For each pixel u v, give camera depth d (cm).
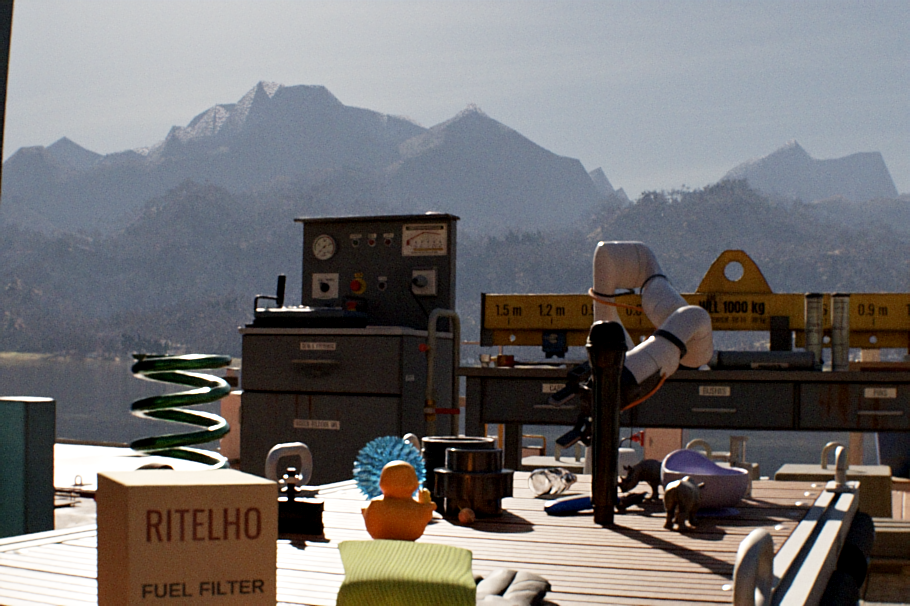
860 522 179.8
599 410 152.1
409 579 84.1
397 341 397.1
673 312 209.0
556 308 410.4
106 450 1053.3
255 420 414.4
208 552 68.8
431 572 85.1
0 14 147.1
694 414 360.1
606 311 234.2
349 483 198.7
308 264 458.3
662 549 131.2
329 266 455.1
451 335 436.9
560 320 409.7
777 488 197.4
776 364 354.8
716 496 159.0
